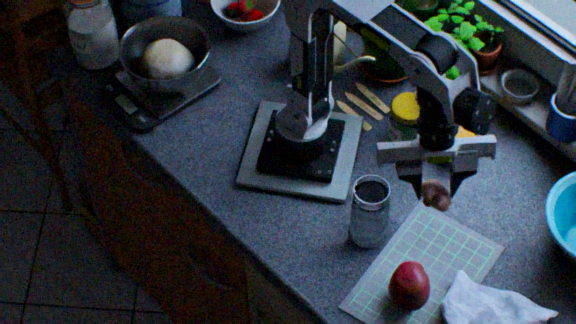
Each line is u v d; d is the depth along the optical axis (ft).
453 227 6.101
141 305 9.099
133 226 7.912
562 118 6.137
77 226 9.631
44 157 9.324
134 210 7.646
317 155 6.309
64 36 8.318
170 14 6.962
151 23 6.772
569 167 6.361
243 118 6.664
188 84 6.564
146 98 6.694
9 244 9.520
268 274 5.996
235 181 6.306
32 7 7.777
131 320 9.011
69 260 9.401
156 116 6.602
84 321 9.008
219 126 6.628
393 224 6.137
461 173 5.272
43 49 8.280
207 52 6.563
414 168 5.235
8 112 10.520
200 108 6.725
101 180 7.902
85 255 9.431
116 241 8.584
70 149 10.197
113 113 6.719
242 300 6.846
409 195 6.263
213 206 6.249
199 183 6.356
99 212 8.493
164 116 6.601
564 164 6.377
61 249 9.477
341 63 6.807
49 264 9.378
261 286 6.399
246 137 6.568
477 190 6.272
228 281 6.850
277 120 6.228
